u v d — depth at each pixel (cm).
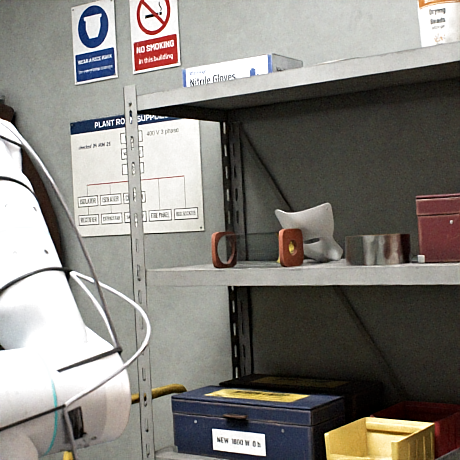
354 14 187.0
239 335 205.8
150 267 221.8
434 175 177.9
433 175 178.0
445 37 149.6
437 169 177.5
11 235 108.9
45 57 240.9
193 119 195.5
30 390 95.7
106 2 227.0
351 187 188.8
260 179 202.0
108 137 228.1
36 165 244.3
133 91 177.1
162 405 220.9
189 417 176.9
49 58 240.1
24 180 116.3
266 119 200.6
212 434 173.7
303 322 196.7
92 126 231.2
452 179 175.8
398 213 182.7
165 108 188.1
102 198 230.0
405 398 182.4
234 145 205.9
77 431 99.1
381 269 147.4
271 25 199.0
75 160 235.1
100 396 100.0
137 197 177.4
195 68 183.6
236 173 205.8
